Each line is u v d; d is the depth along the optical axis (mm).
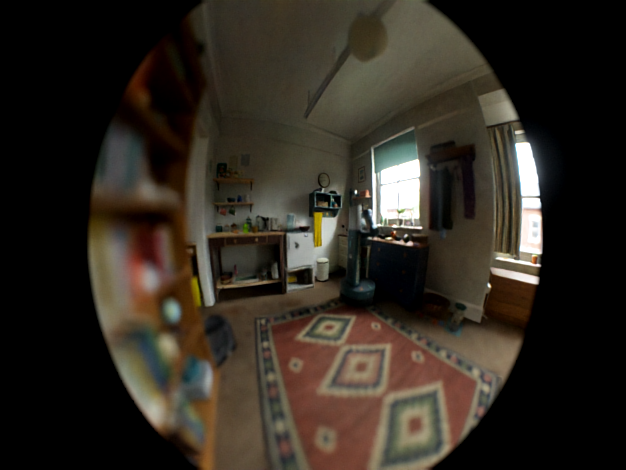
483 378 333
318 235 2646
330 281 2528
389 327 1222
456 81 758
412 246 1425
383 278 1864
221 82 1160
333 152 2794
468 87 660
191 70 352
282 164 2331
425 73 913
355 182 2988
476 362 474
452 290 1205
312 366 878
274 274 2018
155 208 317
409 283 1463
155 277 328
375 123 2187
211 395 465
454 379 472
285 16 587
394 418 428
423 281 1533
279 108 1922
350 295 1632
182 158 504
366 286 1688
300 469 250
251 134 2019
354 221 1678
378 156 2349
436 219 1153
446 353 701
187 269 551
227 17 452
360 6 468
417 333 1040
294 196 2488
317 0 460
